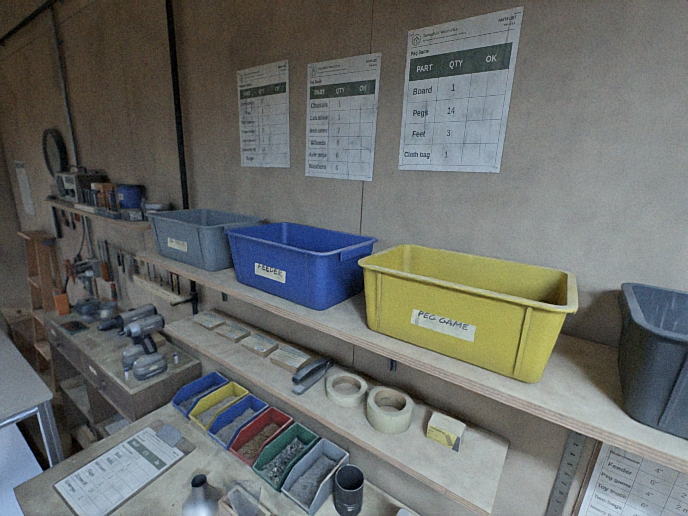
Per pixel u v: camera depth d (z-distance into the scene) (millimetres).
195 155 1187
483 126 628
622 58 500
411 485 910
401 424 720
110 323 1290
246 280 785
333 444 1036
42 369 2762
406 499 931
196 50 1070
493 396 457
